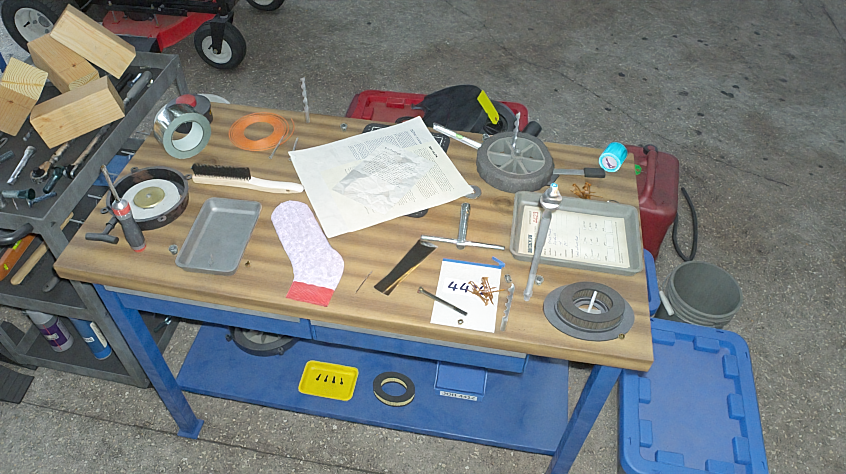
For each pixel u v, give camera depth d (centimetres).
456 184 141.2
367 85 317.1
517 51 343.1
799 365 207.9
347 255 126.4
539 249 108.1
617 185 142.6
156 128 139.7
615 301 115.2
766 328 218.4
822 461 184.3
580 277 123.7
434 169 144.4
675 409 169.2
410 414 172.4
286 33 351.9
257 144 149.9
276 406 175.0
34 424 187.7
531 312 117.6
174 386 169.5
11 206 139.8
